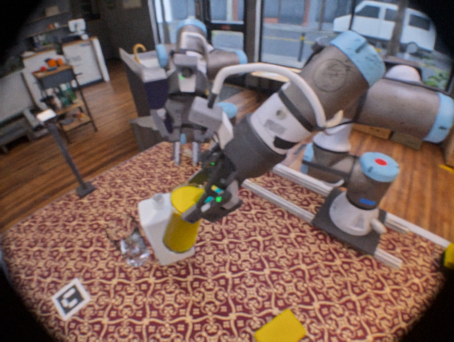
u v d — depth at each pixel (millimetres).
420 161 2179
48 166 2246
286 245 572
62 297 457
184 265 535
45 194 1903
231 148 254
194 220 302
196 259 547
